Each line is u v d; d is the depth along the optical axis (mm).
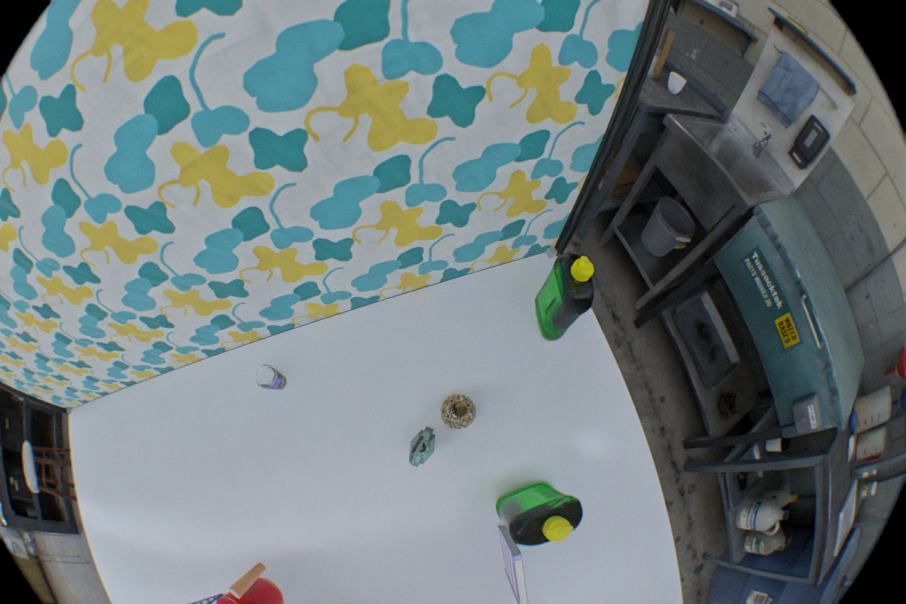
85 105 90
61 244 173
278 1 131
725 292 1194
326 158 302
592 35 222
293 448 525
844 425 232
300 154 284
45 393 356
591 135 377
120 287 301
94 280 257
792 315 475
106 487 425
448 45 221
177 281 360
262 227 353
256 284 450
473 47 228
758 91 517
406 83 250
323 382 579
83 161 131
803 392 431
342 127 274
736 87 649
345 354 602
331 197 357
